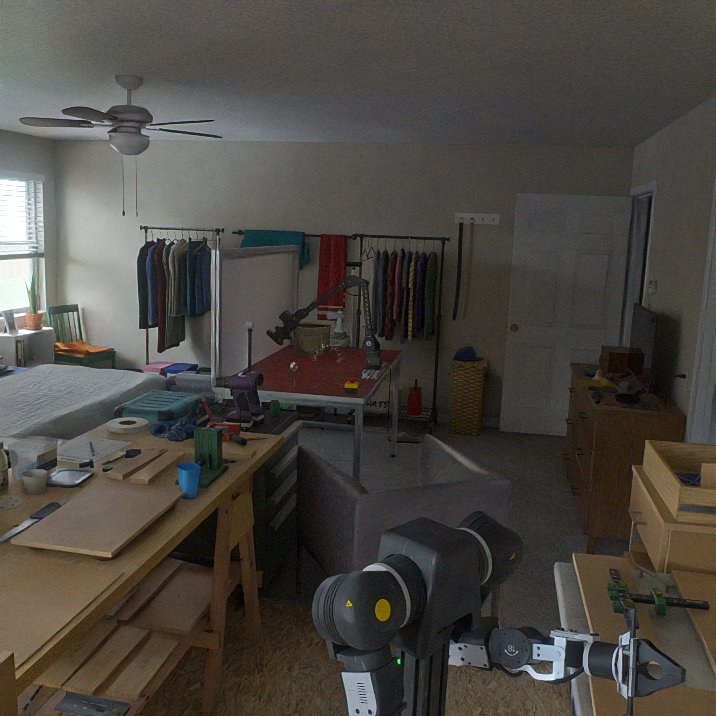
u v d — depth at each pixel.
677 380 3.965
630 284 5.917
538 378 6.144
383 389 6.168
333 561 2.882
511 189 6.095
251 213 6.574
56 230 6.986
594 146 5.885
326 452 5.538
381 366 4.477
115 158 6.745
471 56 3.044
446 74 3.418
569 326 6.036
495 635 1.237
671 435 3.715
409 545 1.074
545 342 6.081
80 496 2.105
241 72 3.542
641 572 2.061
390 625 0.980
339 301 6.378
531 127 4.999
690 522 2.124
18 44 3.074
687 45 2.701
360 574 0.991
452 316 6.287
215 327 3.911
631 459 3.775
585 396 4.112
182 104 4.569
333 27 2.680
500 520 2.928
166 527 2.007
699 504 2.111
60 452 2.608
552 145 5.947
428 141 6.035
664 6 2.260
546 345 6.093
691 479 2.456
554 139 5.570
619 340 6.017
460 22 2.550
